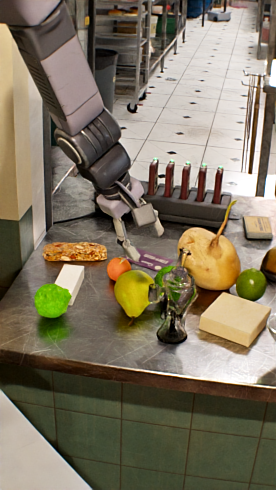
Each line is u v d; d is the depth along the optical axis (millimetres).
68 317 1074
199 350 1007
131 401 1328
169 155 4478
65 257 1231
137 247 1296
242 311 1059
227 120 5275
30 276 1184
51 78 626
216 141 4786
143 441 1379
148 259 1252
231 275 1121
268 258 1202
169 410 1321
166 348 1009
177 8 7322
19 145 1120
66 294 1056
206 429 1329
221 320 1034
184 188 1459
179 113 5390
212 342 1026
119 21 6962
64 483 728
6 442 781
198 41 8511
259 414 1284
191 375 953
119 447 1402
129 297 1060
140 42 5359
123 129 4952
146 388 1303
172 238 1408
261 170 3007
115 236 1334
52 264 1225
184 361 982
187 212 1457
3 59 1027
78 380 1326
